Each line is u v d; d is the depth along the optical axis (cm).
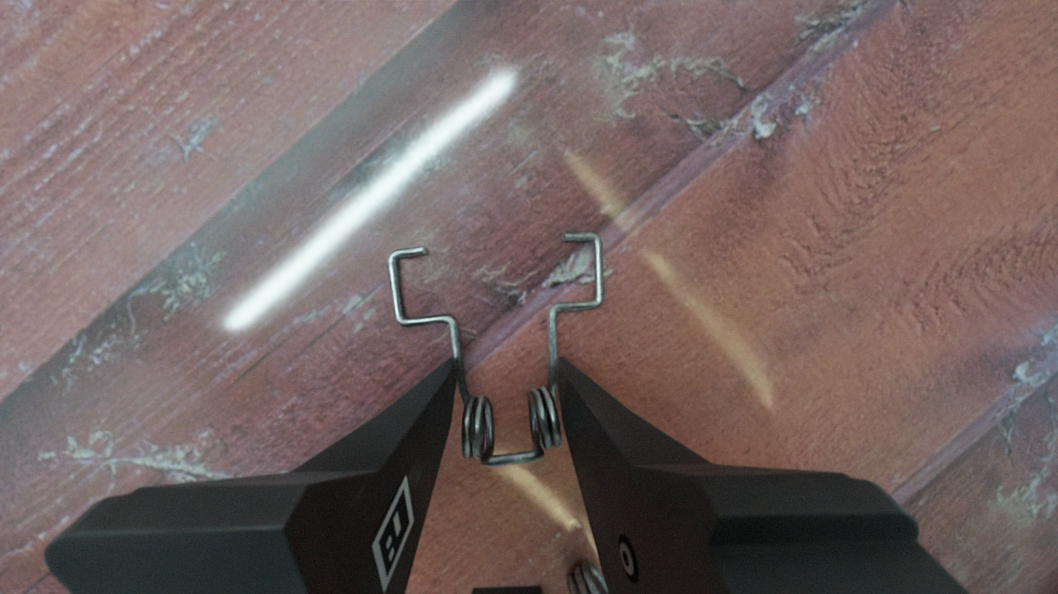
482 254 12.6
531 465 13.3
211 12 11.4
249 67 11.6
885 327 13.7
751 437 13.7
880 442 14.1
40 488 12.3
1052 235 13.8
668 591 5.9
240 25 11.5
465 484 13.2
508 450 13.2
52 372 12.0
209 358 12.3
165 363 12.2
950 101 13.1
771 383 13.6
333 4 11.6
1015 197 13.6
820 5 12.6
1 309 11.8
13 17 11.1
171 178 11.8
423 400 9.4
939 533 14.5
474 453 11.2
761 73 12.6
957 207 13.5
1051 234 13.8
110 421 12.3
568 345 13.0
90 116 11.5
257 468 12.7
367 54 11.8
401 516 7.9
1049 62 13.2
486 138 12.2
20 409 12.1
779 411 13.7
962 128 13.2
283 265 12.2
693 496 5.1
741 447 13.7
